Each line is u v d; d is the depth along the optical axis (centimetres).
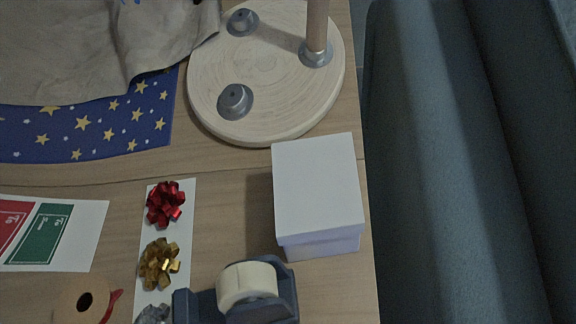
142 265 45.2
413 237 52.1
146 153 55.3
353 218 41.8
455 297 40.8
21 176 53.9
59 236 50.1
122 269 48.3
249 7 64.0
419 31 55.8
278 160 44.8
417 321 52.3
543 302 40.3
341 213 42.0
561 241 39.1
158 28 61.0
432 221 45.3
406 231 56.7
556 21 36.8
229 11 63.8
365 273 47.6
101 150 55.8
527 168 46.6
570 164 35.2
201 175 53.6
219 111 54.6
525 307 39.5
